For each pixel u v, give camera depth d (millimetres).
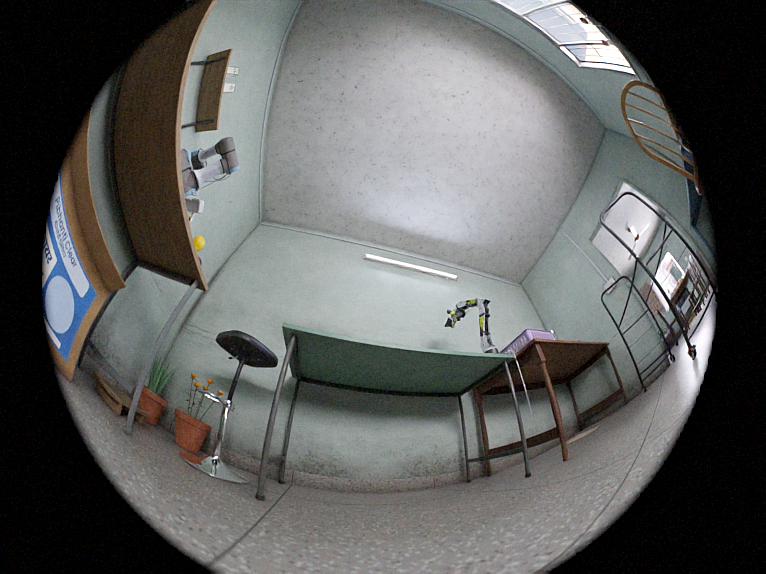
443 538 190
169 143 318
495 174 2078
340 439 1067
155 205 446
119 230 454
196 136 832
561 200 2144
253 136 1564
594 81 537
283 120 1712
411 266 2540
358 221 2588
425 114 1707
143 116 200
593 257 1774
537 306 2711
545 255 2700
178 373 938
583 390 1474
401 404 1352
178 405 783
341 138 1907
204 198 1216
